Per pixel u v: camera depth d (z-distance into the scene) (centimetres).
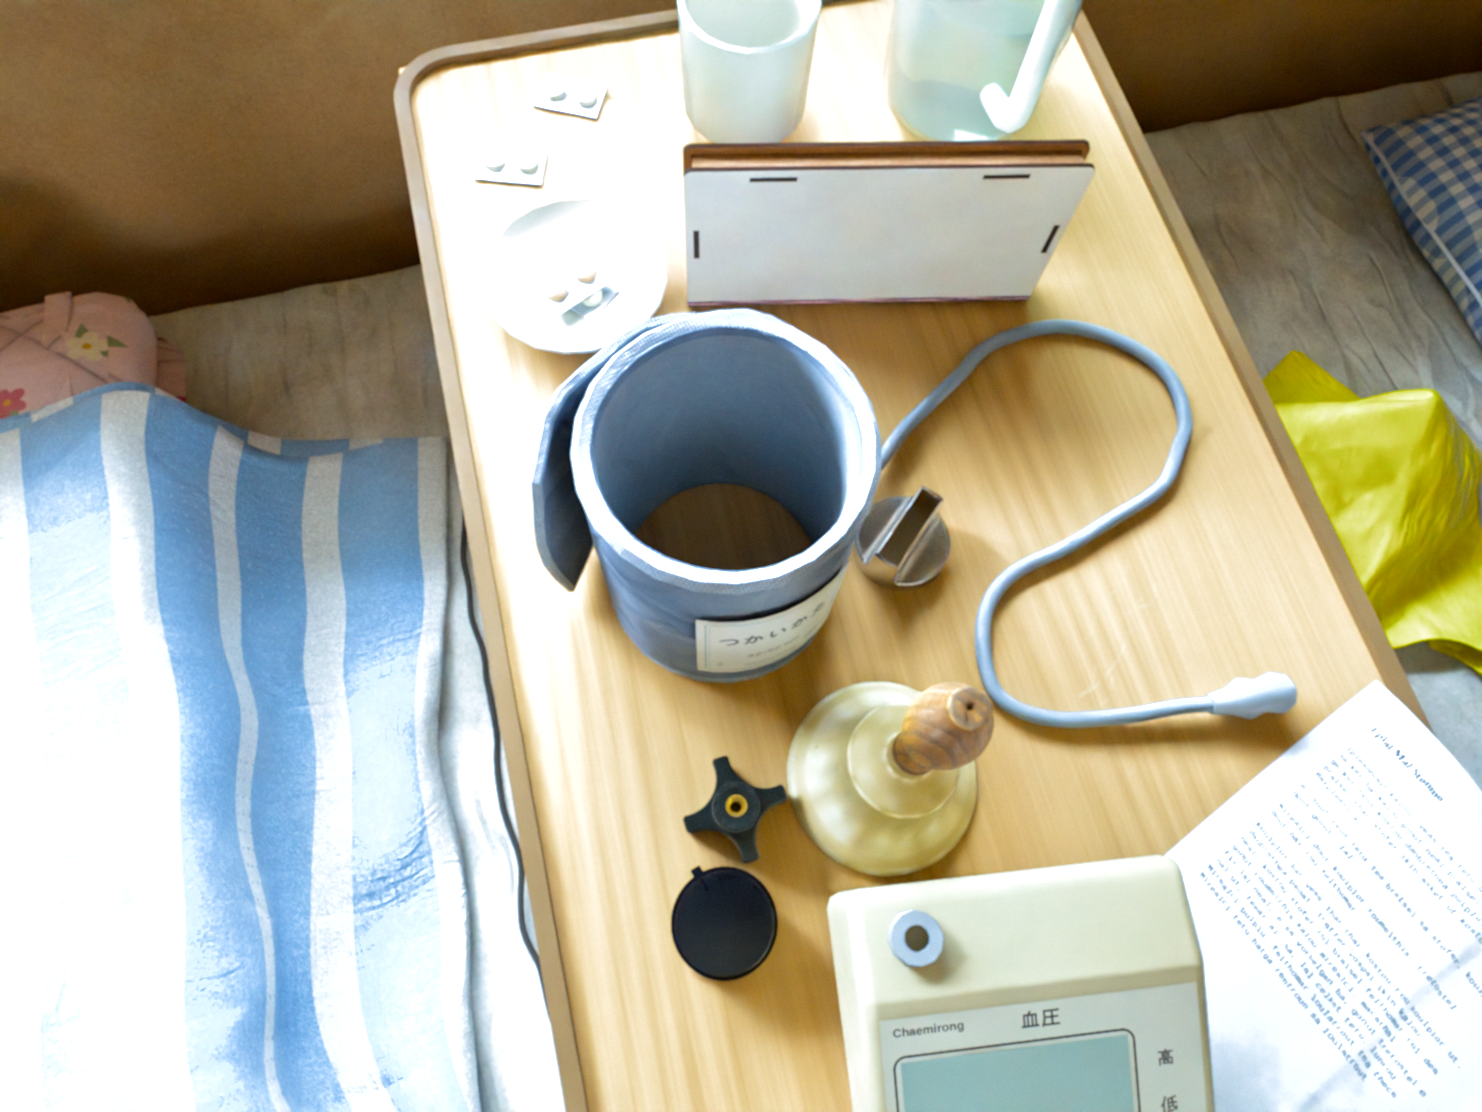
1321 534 46.8
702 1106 38.1
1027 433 48.7
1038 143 42.0
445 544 83.7
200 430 77.2
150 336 80.1
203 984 60.2
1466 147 91.3
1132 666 44.8
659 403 37.7
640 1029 39.0
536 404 48.4
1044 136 55.2
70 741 63.9
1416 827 42.5
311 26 78.3
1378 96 105.6
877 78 56.3
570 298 49.1
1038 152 42.3
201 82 80.4
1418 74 120.0
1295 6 103.8
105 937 59.2
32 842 62.0
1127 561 46.6
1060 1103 33.8
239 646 75.9
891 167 41.3
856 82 56.1
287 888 72.9
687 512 46.7
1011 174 41.9
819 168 41.2
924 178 41.9
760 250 45.9
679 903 38.7
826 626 45.0
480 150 53.6
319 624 80.4
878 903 34.5
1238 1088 38.9
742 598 32.3
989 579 46.0
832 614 45.2
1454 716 82.4
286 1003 69.7
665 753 42.7
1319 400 92.0
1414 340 95.1
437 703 78.3
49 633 66.4
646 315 48.4
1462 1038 39.8
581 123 54.4
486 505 46.4
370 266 105.5
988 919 34.4
